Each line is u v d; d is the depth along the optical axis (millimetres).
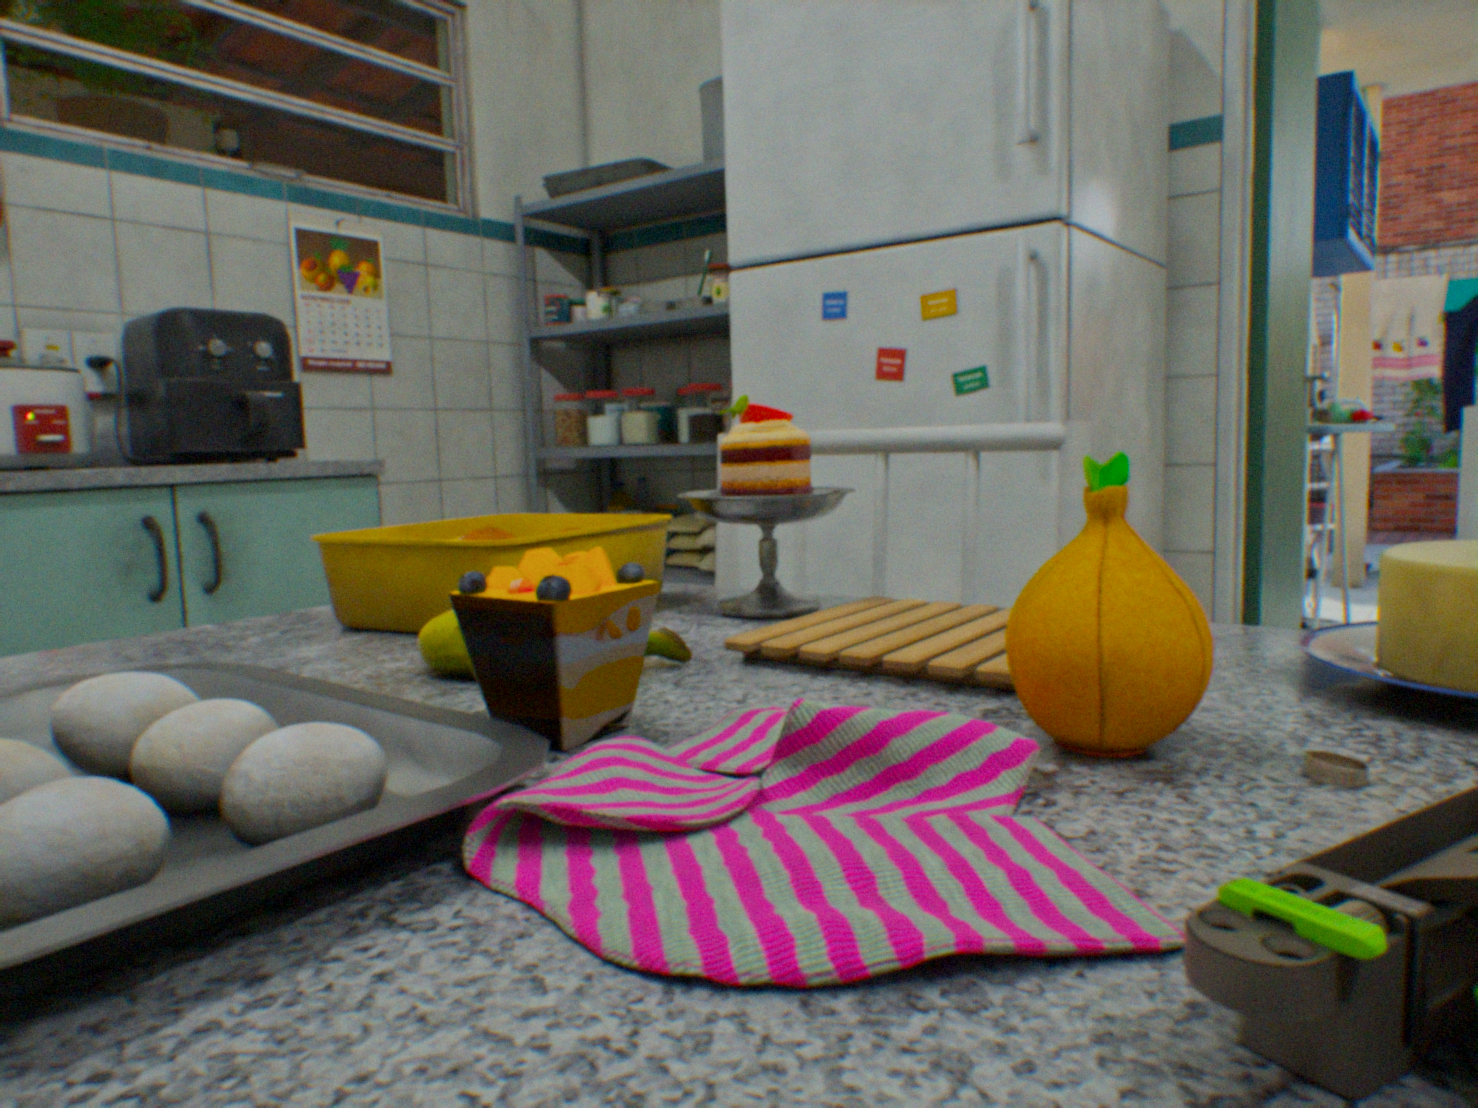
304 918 271
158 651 654
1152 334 2187
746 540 2152
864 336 1936
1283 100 2410
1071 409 1787
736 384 2124
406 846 309
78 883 254
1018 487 1789
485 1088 196
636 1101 191
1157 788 349
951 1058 201
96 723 373
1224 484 2284
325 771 311
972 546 787
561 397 3021
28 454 1768
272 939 259
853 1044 207
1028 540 1789
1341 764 361
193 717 348
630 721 454
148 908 229
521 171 3089
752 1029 213
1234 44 2180
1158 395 2246
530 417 3076
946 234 1833
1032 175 1717
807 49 1943
